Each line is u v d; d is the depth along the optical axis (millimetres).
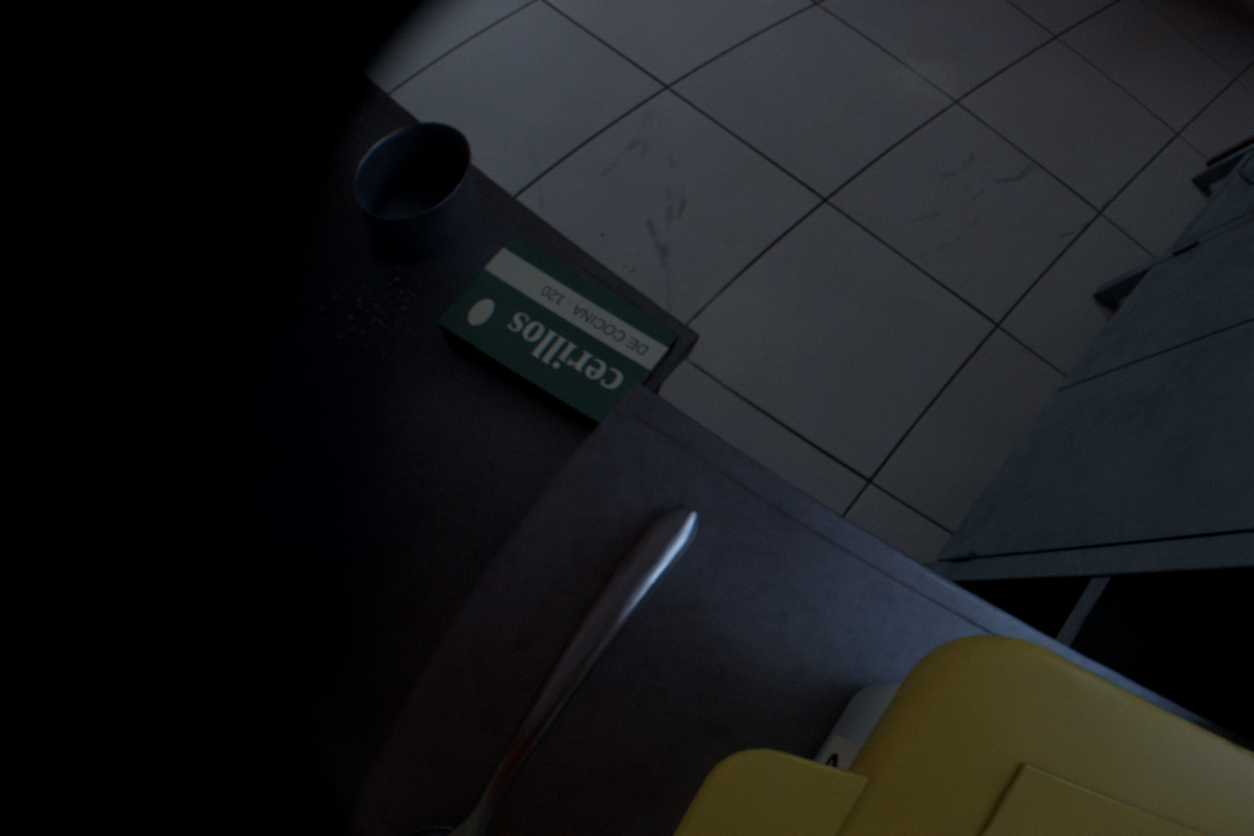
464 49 676
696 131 927
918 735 146
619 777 174
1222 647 682
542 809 157
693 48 919
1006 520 844
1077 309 1296
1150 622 641
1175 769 181
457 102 684
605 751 174
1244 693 689
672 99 902
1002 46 1280
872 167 1100
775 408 975
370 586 255
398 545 269
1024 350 1223
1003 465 985
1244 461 600
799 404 997
